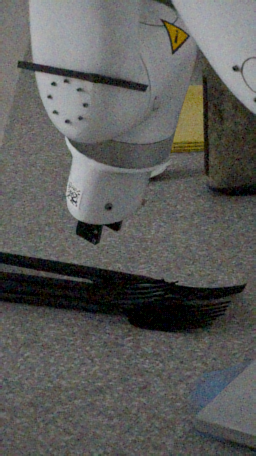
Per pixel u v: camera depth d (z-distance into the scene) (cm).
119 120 88.2
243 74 69.4
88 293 101.1
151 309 99.8
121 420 87.2
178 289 100.7
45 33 86.7
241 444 84.1
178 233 113.9
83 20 84.7
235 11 68.1
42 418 87.9
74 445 84.8
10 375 93.2
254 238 112.3
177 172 126.7
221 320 99.2
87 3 84.1
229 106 116.9
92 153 94.3
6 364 94.6
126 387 91.0
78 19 84.8
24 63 88.1
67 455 83.8
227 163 119.0
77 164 95.8
